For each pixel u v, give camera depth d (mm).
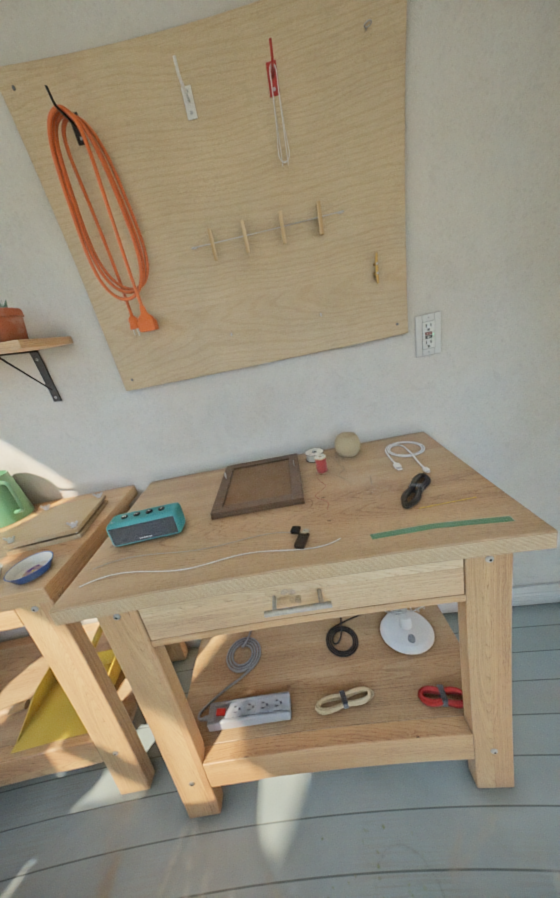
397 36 732
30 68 750
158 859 908
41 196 835
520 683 1085
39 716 1047
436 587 673
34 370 985
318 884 820
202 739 899
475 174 824
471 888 786
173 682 794
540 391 1015
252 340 939
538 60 763
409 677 960
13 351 825
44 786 1106
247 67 743
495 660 744
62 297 914
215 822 937
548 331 953
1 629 798
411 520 664
